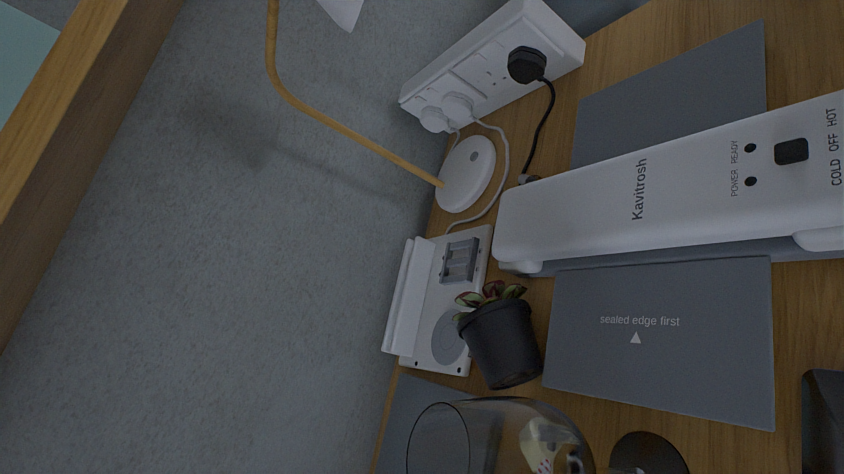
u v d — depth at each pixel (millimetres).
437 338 619
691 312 351
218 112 627
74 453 489
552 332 455
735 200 310
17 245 346
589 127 519
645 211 365
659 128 439
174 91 596
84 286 513
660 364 356
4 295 372
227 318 599
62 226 478
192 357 568
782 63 387
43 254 448
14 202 296
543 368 448
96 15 336
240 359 602
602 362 398
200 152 606
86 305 512
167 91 591
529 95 683
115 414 515
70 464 486
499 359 443
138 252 548
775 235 304
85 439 496
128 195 550
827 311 302
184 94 603
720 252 349
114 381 518
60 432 484
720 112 392
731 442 319
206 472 561
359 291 722
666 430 356
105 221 533
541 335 495
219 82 633
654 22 527
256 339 618
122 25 365
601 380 392
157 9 470
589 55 601
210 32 634
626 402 368
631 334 384
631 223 371
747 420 297
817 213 272
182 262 576
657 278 384
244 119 647
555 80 643
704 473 325
